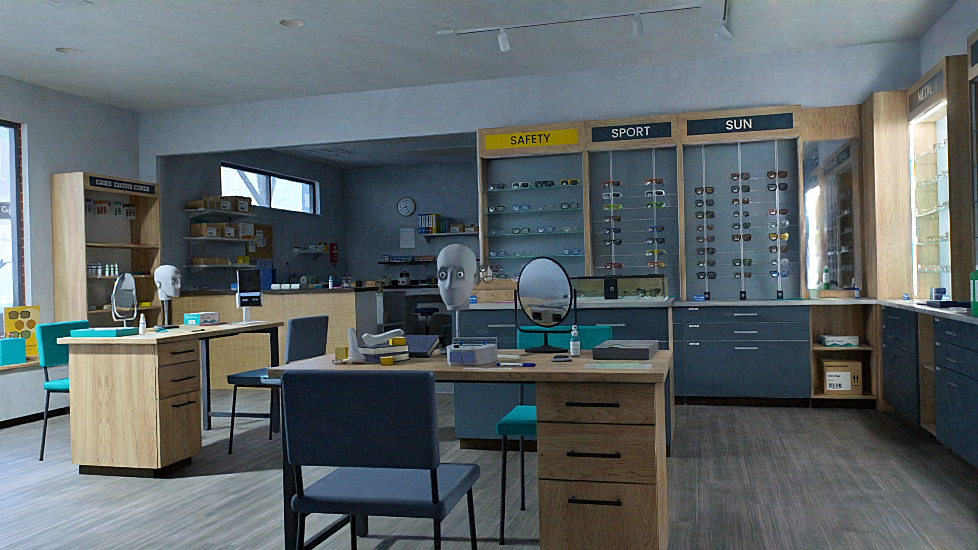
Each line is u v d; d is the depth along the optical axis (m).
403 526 3.269
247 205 9.062
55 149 6.697
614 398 2.308
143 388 4.153
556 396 2.355
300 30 5.258
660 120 6.142
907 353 4.827
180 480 4.110
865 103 5.765
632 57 6.137
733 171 6.167
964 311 4.009
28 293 6.426
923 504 3.389
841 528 3.109
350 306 7.127
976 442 3.639
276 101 7.277
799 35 5.660
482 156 6.535
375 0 4.719
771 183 6.092
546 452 2.364
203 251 8.657
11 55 5.666
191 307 7.579
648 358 2.563
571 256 6.519
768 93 6.115
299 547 2.084
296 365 2.668
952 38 5.087
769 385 5.751
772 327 5.742
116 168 7.394
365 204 12.050
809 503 3.444
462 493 2.167
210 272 8.771
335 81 6.659
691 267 6.259
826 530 3.090
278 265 10.187
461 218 11.635
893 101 5.481
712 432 4.969
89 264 6.639
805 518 3.242
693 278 6.255
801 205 5.868
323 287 7.317
